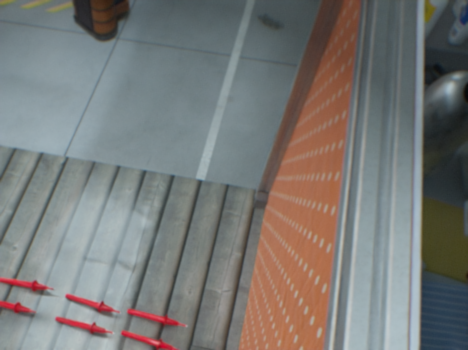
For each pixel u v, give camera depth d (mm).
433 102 973
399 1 399
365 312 270
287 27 2839
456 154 1181
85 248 1258
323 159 637
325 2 800
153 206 1316
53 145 2444
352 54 611
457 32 1370
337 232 335
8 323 1165
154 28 2842
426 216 1100
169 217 1300
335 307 300
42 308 1182
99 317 1171
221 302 1187
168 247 1258
